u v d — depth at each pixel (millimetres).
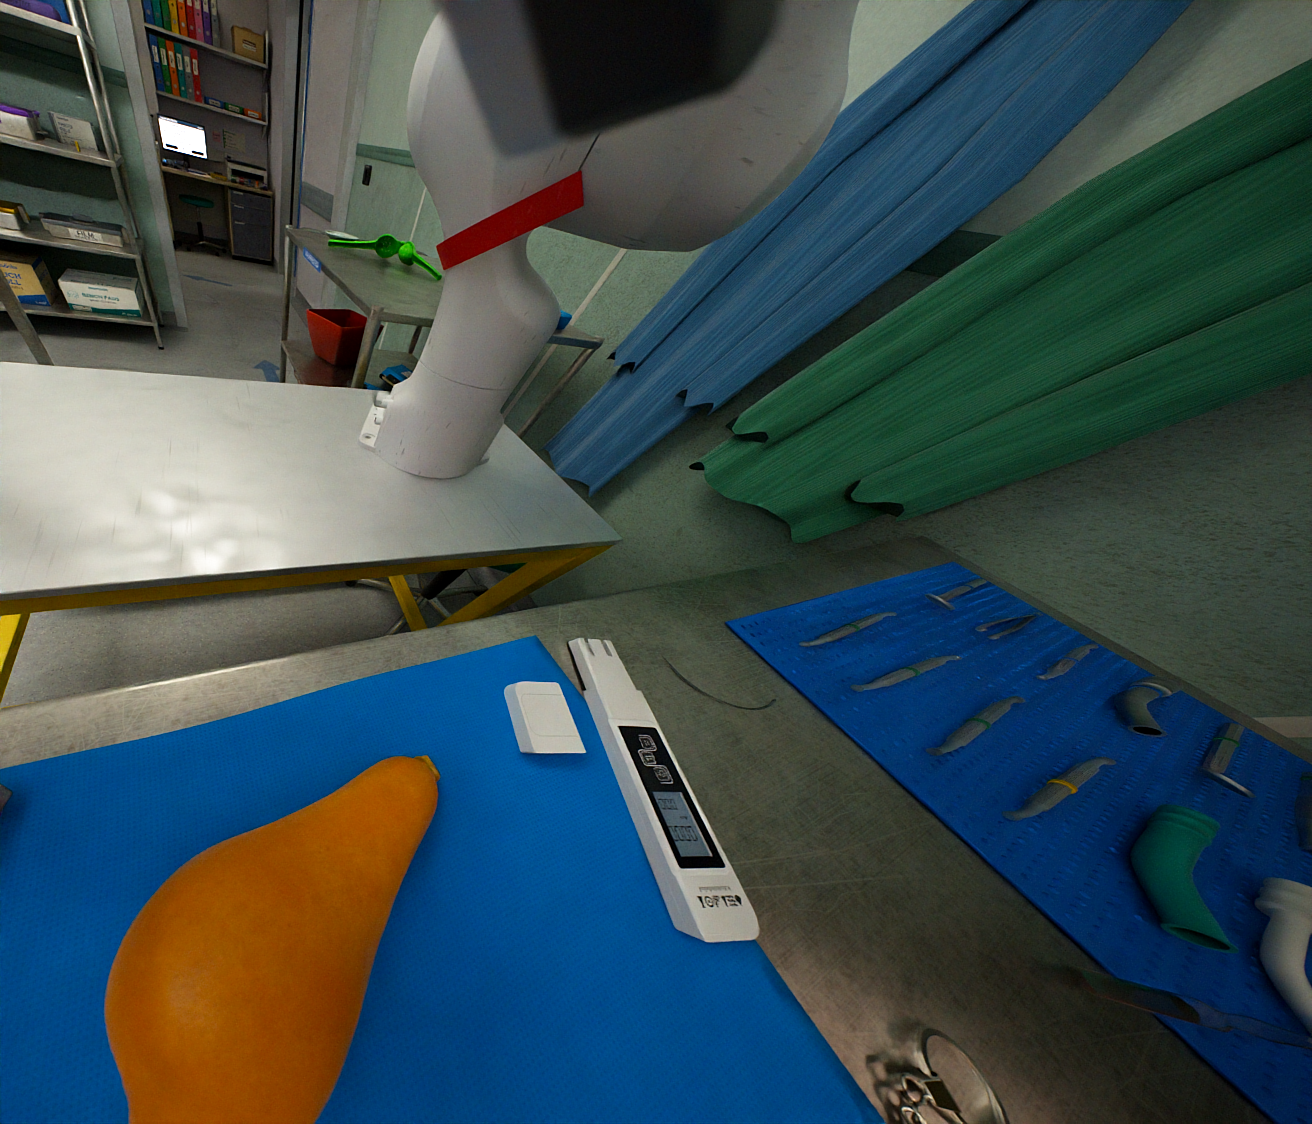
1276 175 300
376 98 1693
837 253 505
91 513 316
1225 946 175
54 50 1480
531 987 131
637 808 173
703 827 168
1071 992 162
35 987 111
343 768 167
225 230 4296
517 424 1187
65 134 1591
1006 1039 147
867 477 506
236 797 152
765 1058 130
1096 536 415
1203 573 371
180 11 2848
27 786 142
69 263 2082
